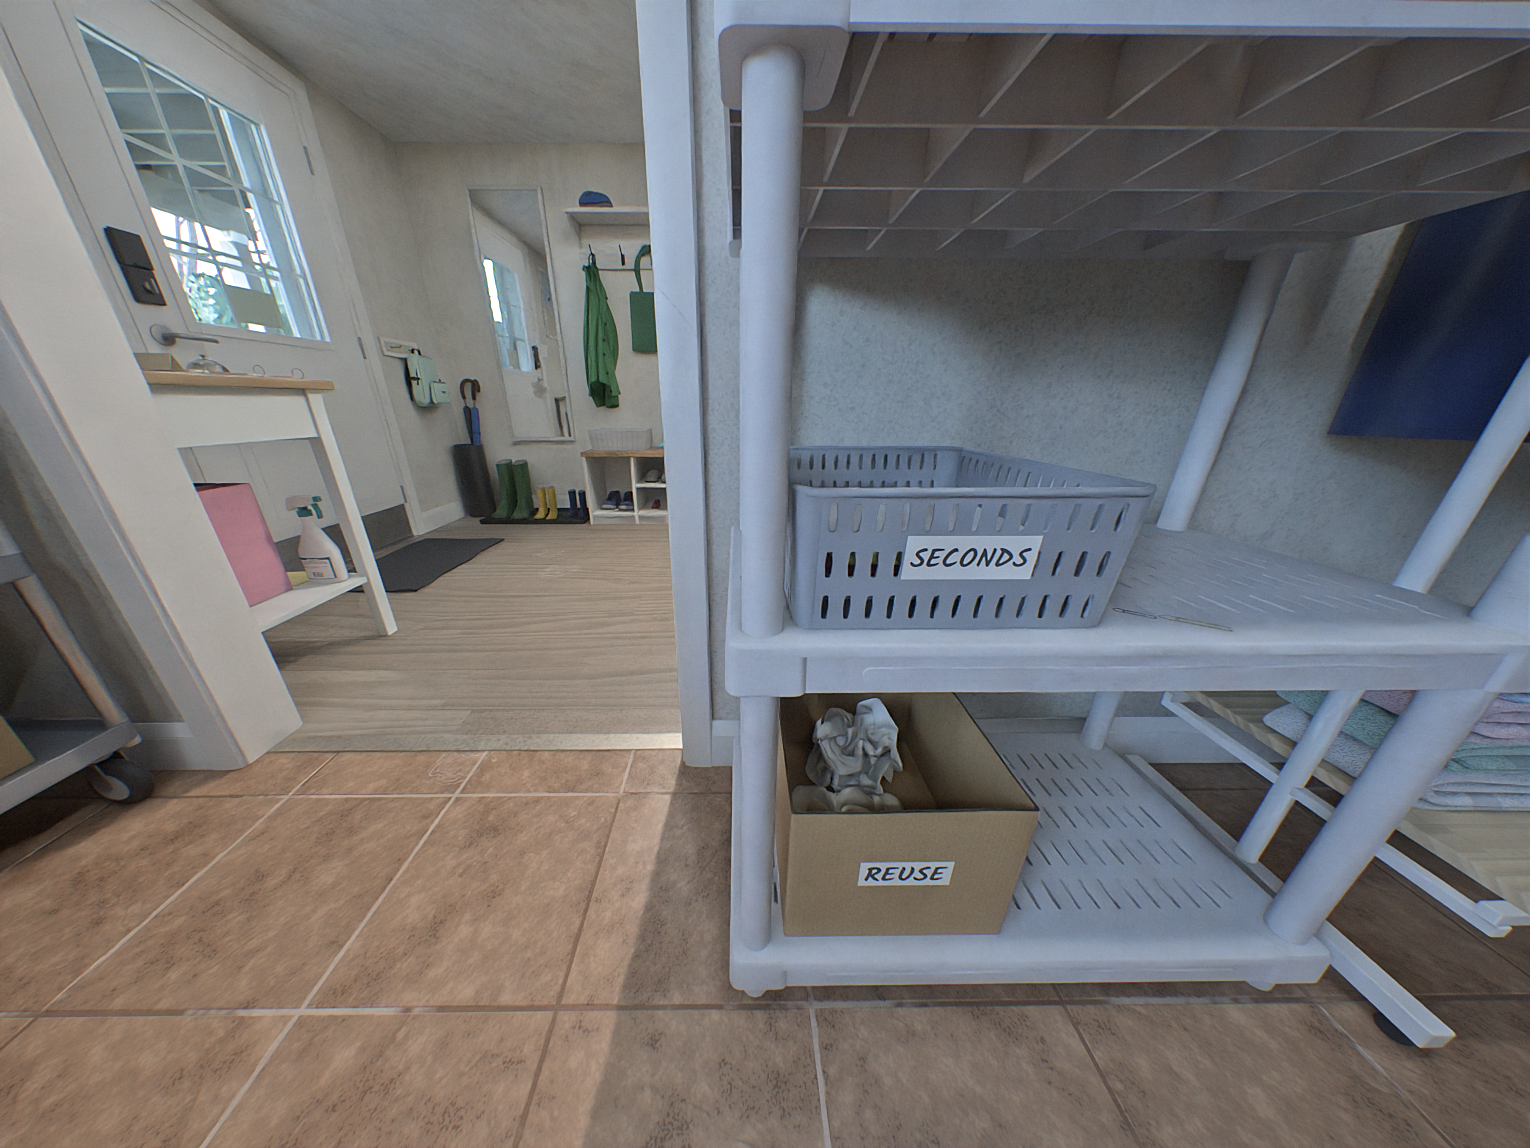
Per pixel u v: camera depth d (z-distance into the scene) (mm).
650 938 641
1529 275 496
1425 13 231
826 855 500
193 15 1518
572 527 2756
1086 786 776
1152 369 678
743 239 283
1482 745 534
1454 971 605
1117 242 590
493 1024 553
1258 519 769
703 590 791
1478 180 413
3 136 632
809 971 540
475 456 2865
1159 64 277
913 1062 521
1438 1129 474
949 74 307
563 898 693
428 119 2224
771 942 551
